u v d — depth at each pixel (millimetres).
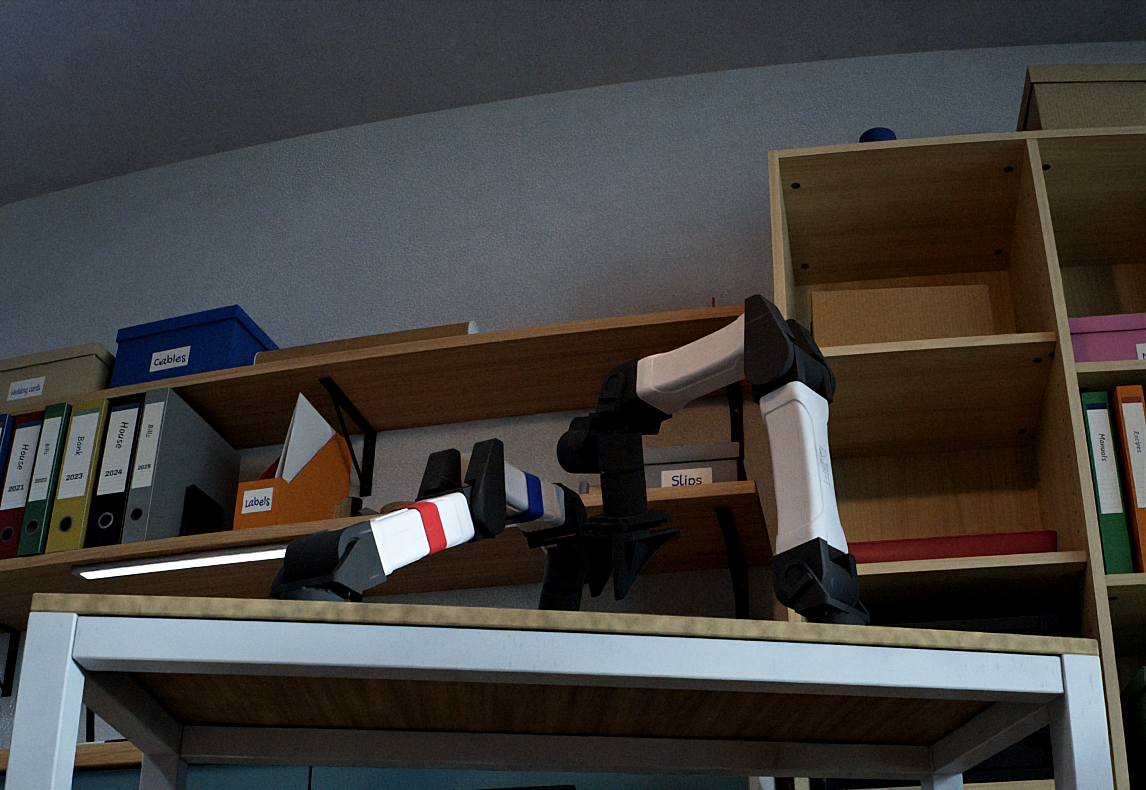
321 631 854
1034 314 1886
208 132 2476
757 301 1232
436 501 1222
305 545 1047
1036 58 2301
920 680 944
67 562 1942
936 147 1813
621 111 2402
